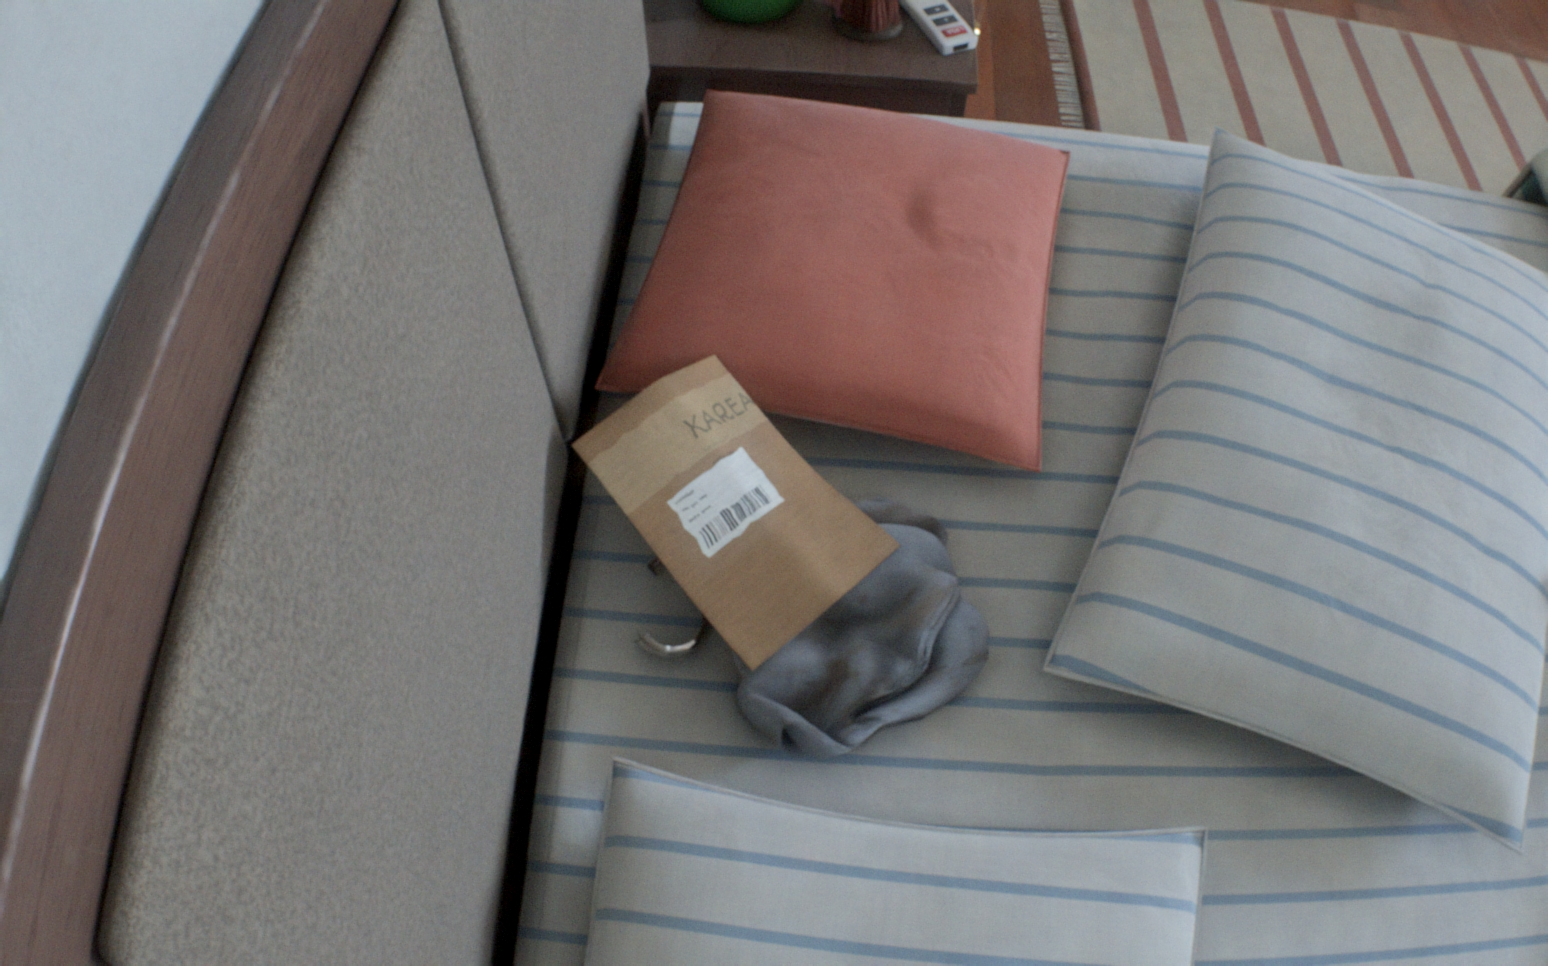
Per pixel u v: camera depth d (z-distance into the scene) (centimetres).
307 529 42.3
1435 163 191.3
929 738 82.9
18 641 28.1
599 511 91.7
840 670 80.4
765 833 71.2
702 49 117.7
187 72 37.2
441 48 52.0
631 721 83.1
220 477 36.5
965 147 98.4
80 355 32.8
